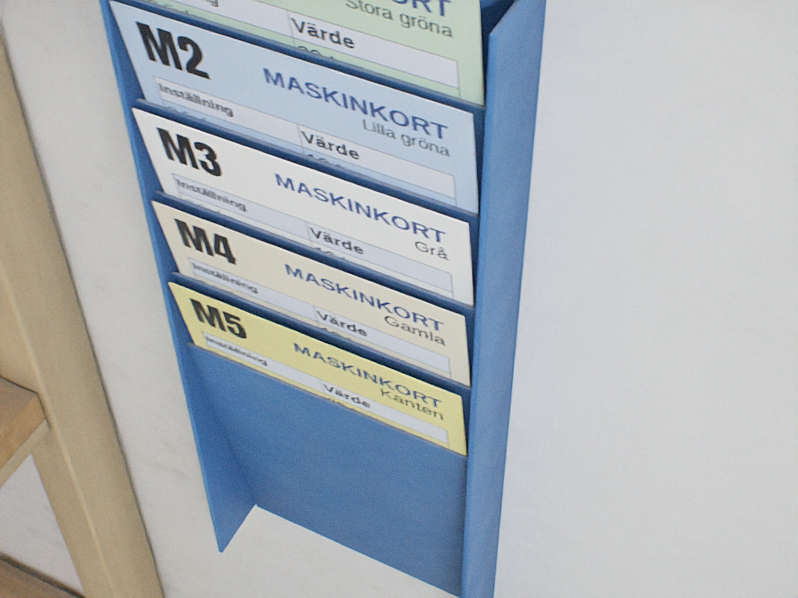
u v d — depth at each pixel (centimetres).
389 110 43.4
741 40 40.3
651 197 46.5
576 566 65.9
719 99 42.2
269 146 48.7
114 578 85.8
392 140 44.8
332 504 70.4
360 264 51.2
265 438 67.0
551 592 68.9
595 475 59.7
